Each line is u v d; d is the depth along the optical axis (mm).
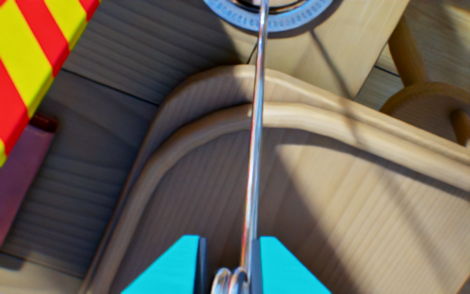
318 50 454
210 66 458
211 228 480
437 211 477
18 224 510
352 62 458
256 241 170
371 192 470
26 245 519
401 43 754
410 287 507
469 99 677
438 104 675
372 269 499
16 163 465
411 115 680
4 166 466
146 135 450
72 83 461
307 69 460
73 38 253
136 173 459
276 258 161
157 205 471
